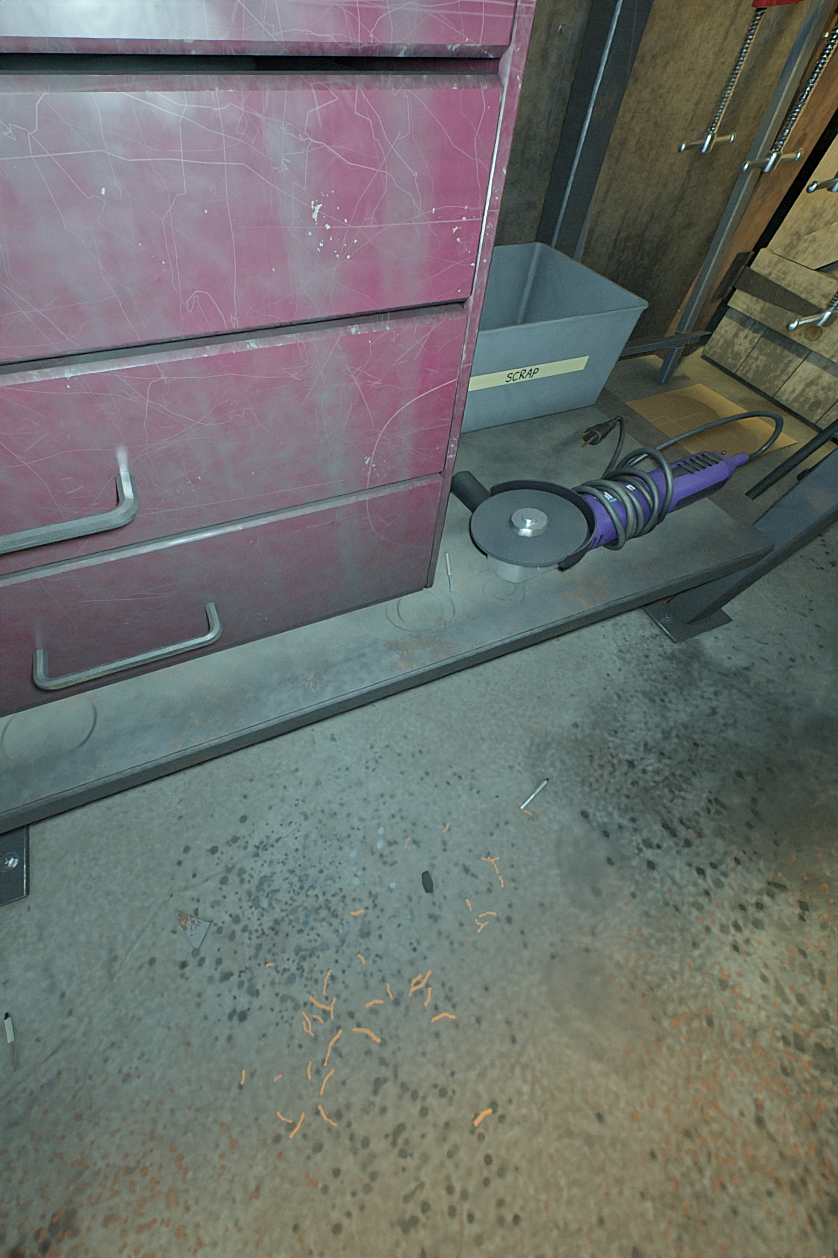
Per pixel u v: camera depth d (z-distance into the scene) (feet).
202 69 1.177
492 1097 1.335
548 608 1.541
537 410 2.146
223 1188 1.219
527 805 1.810
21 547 0.668
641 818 1.796
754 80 2.536
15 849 1.637
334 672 1.373
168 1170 1.233
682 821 1.791
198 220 0.522
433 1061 1.375
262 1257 1.156
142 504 0.811
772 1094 1.359
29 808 1.141
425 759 1.901
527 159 2.445
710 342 3.902
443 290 0.694
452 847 1.713
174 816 1.742
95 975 1.463
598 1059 1.390
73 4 0.379
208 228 0.531
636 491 1.563
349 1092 1.331
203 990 1.451
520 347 1.802
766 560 1.820
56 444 0.669
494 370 1.850
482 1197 1.225
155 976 1.467
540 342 1.817
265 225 0.548
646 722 2.030
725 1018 1.456
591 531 1.434
